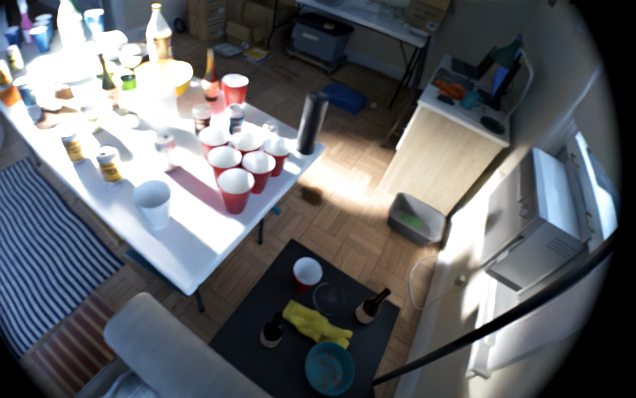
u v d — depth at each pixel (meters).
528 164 0.987
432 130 1.687
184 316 1.317
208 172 0.980
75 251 1.418
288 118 2.579
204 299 1.390
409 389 1.117
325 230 1.797
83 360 1.029
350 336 0.932
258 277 1.516
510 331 0.732
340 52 3.271
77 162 0.894
